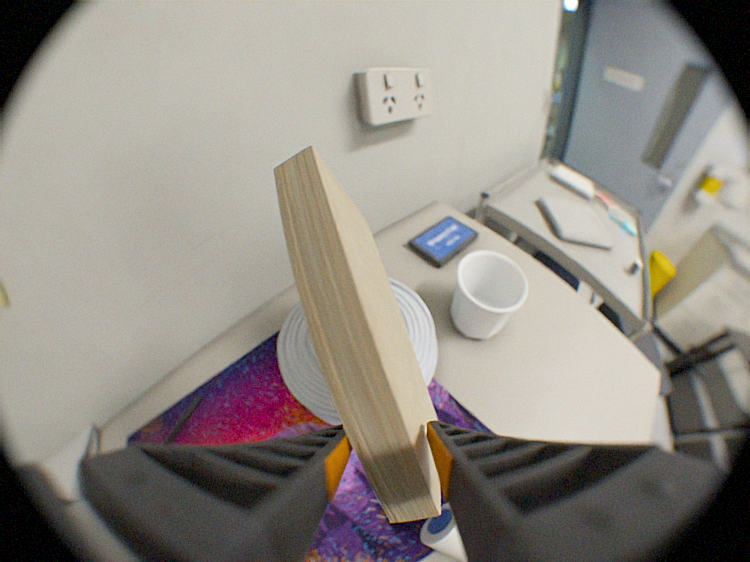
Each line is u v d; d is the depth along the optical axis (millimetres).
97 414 157
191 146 153
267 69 149
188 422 210
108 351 162
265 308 334
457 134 391
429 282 338
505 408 209
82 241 100
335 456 57
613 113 665
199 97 125
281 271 332
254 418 225
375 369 74
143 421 196
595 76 601
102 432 158
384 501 64
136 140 104
